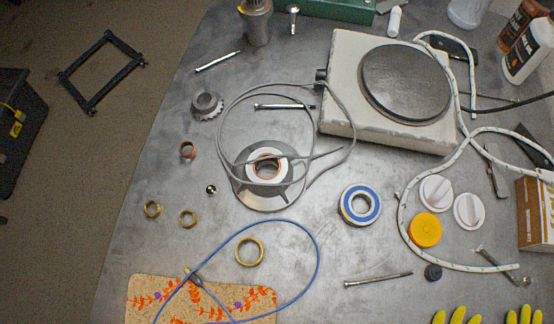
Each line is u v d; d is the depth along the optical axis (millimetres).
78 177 1422
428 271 363
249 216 418
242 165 436
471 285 361
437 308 353
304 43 546
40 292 1170
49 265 1229
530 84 504
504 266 353
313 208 419
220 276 385
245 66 527
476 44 547
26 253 1250
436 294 361
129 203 429
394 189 426
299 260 391
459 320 330
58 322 1114
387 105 413
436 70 439
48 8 2110
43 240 1281
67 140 1520
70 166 1451
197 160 455
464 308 334
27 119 1417
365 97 430
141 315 360
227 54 541
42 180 1421
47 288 1180
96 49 1809
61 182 1413
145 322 356
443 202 402
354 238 400
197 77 521
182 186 438
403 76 434
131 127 1533
